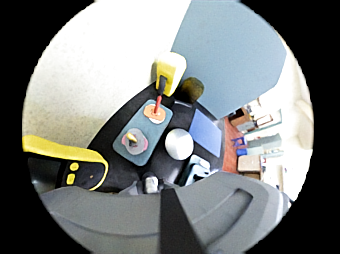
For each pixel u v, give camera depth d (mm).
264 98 908
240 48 51
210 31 55
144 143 114
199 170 132
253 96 113
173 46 125
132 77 117
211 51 98
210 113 269
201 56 123
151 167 125
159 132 142
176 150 122
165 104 196
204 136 199
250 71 75
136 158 109
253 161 988
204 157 176
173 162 144
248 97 127
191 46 109
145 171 118
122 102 143
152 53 105
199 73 169
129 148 102
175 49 132
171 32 77
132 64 90
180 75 141
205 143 191
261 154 902
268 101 839
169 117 164
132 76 115
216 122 264
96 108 81
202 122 219
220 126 267
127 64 81
